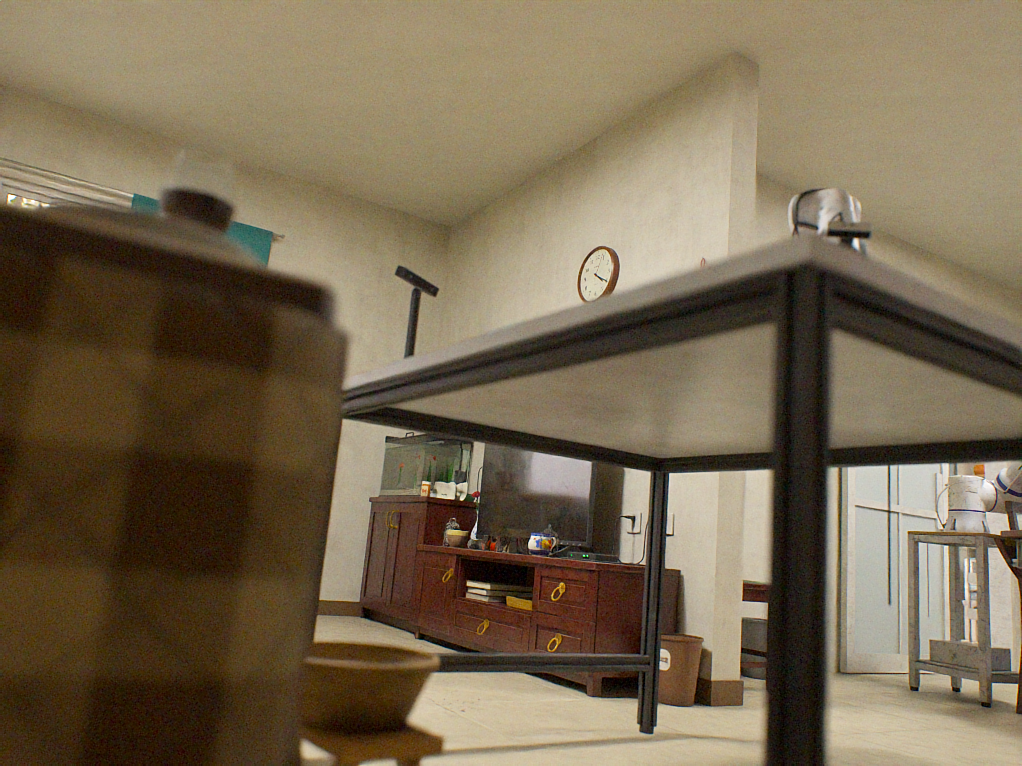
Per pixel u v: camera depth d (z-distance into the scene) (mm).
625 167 4040
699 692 3009
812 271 846
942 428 1655
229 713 594
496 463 4213
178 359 620
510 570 4052
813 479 807
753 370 1320
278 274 697
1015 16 3130
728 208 3359
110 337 603
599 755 2076
